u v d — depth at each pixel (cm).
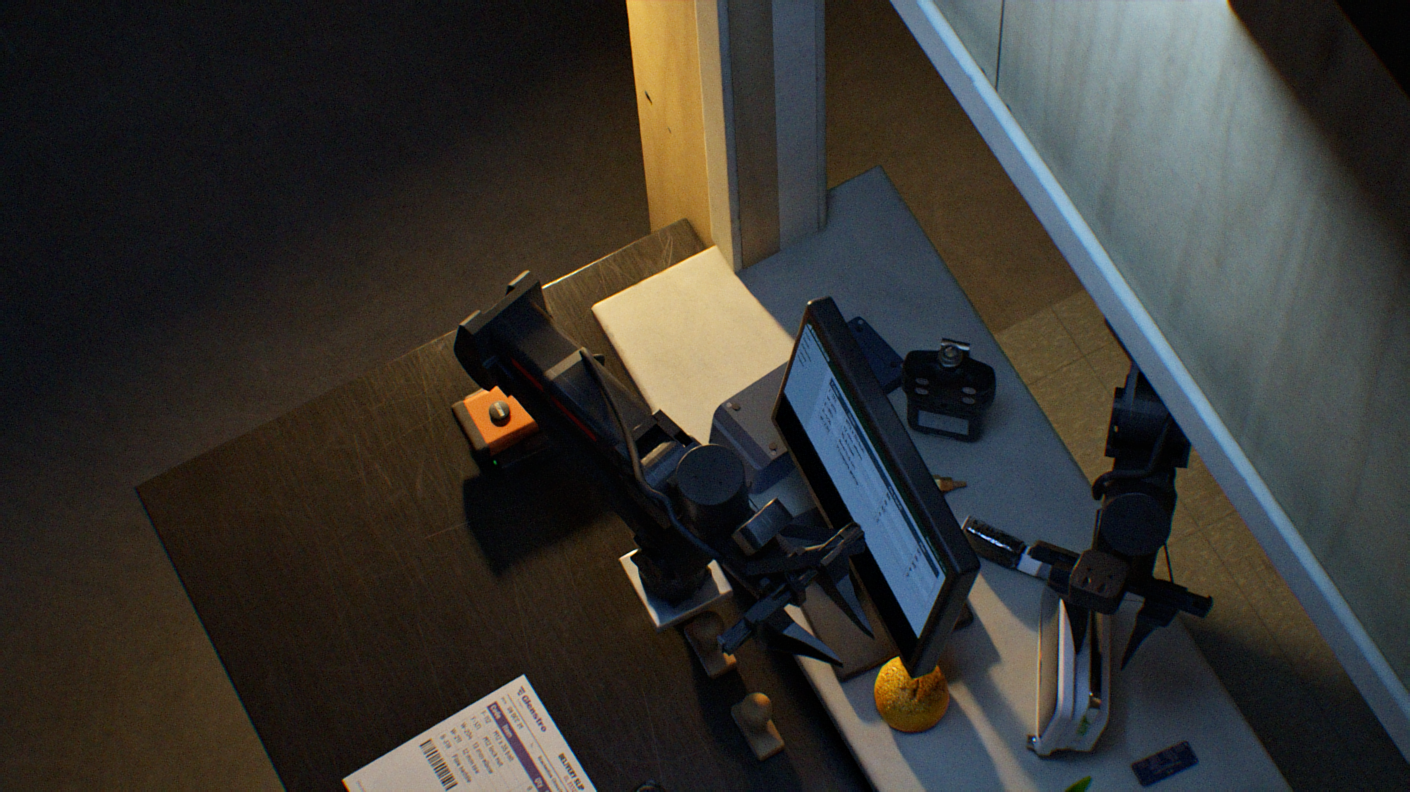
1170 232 210.4
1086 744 304.1
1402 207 170.1
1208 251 205.5
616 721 319.0
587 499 330.3
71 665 423.3
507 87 462.5
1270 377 205.5
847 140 456.6
